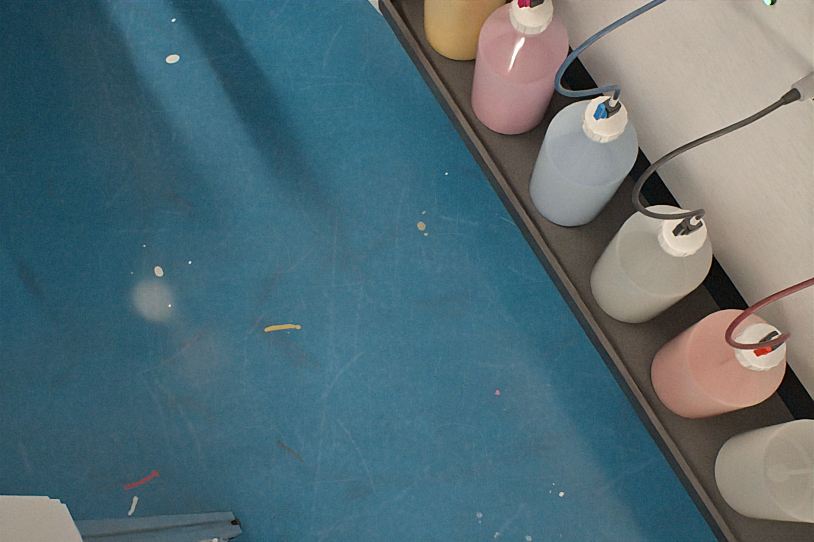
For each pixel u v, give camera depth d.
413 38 1.356
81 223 1.552
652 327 1.280
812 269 1.034
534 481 1.442
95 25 1.638
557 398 1.472
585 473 1.444
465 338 1.497
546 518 1.429
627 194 1.326
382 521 1.431
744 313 0.839
